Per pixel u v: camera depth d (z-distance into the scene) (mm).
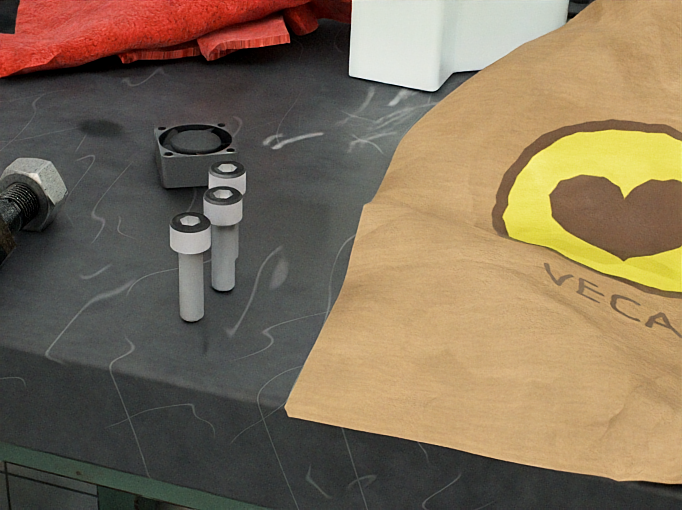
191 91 556
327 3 634
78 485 1232
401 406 342
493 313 368
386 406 341
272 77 576
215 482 366
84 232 431
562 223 447
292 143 508
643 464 318
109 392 364
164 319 382
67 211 445
